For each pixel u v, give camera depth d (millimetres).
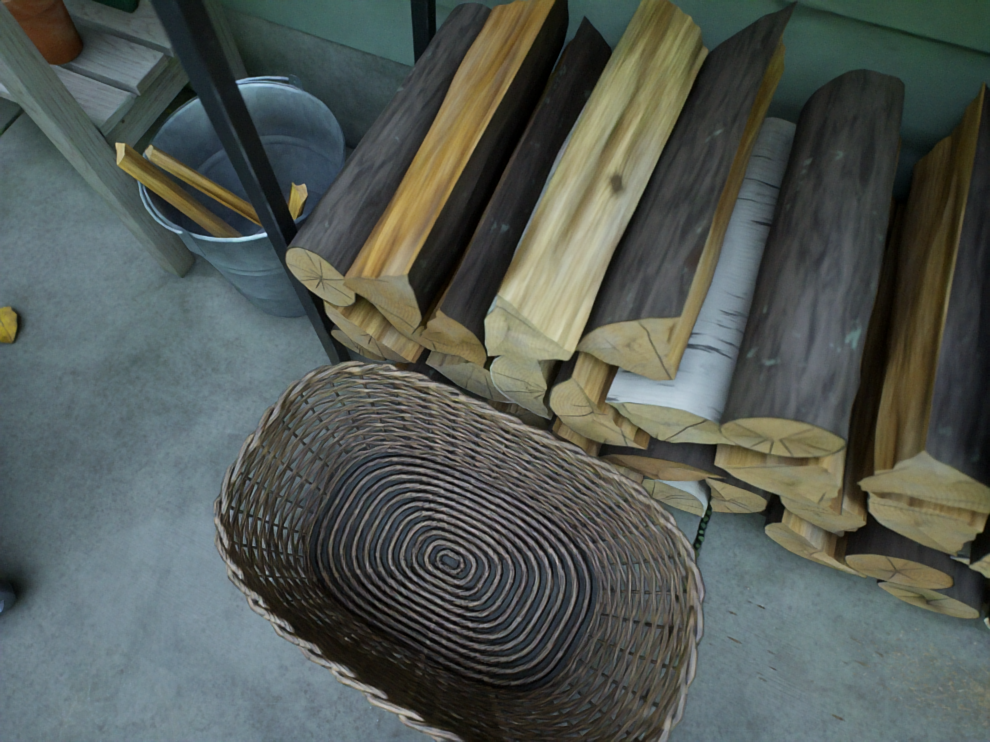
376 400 679
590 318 480
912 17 512
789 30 569
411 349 636
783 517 583
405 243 470
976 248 438
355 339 662
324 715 703
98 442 846
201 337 904
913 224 533
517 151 511
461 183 474
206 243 680
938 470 400
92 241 981
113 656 737
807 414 380
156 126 1072
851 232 433
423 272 468
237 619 748
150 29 756
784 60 593
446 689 646
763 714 684
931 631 709
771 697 690
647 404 487
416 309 496
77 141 672
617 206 490
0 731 711
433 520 776
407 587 747
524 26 554
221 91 394
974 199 452
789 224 469
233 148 444
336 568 758
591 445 622
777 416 387
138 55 738
